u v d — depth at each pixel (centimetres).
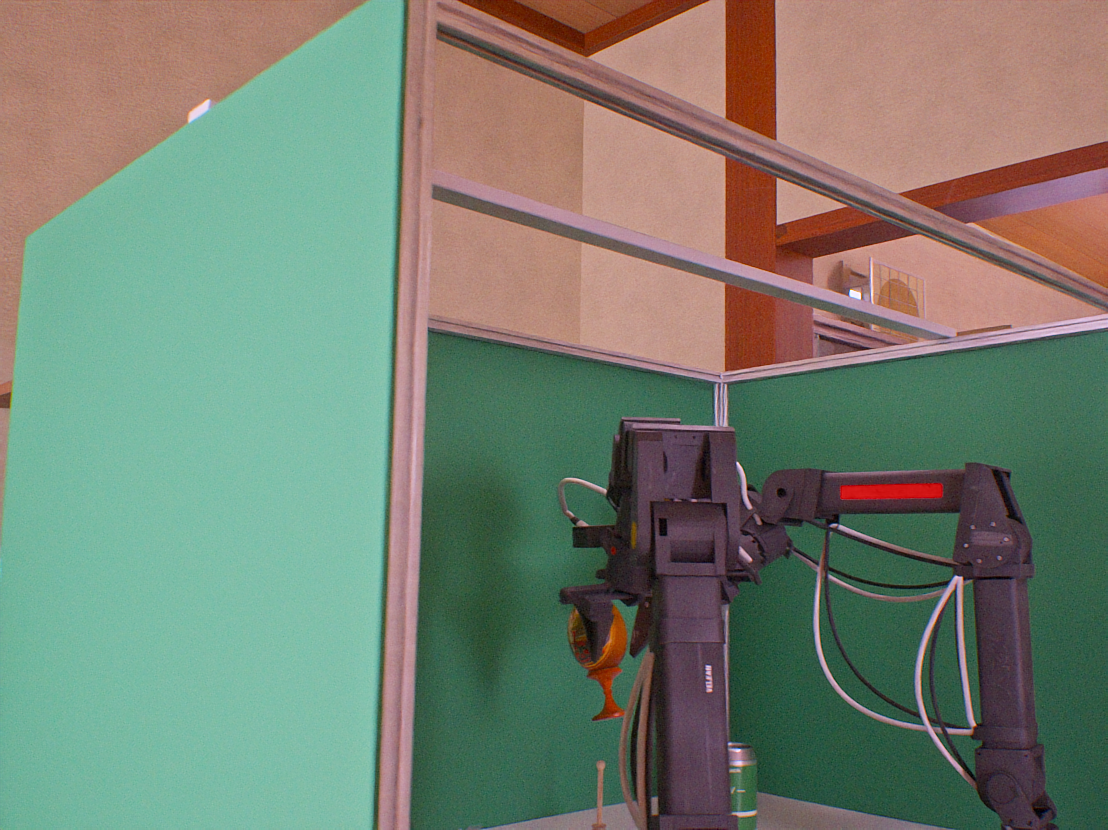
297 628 66.4
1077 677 145.6
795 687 178.7
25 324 115.3
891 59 205.7
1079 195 187.5
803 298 140.4
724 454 92.4
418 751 147.5
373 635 60.2
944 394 164.3
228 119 81.3
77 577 95.8
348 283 66.0
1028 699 118.6
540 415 167.1
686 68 244.1
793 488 135.0
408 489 62.4
